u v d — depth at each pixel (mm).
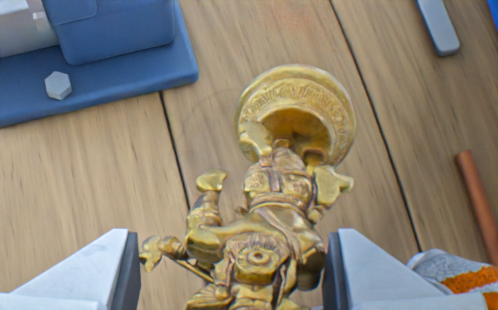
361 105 462
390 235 412
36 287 126
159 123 483
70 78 491
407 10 492
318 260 133
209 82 492
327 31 496
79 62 487
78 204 463
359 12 499
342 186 155
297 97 184
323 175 159
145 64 487
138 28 461
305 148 183
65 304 115
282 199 150
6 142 494
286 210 147
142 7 440
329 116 182
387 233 414
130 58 491
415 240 408
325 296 132
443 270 362
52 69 497
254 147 174
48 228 458
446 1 490
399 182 431
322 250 135
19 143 492
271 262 124
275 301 120
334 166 190
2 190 477
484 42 466
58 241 452
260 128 181
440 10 477
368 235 416
